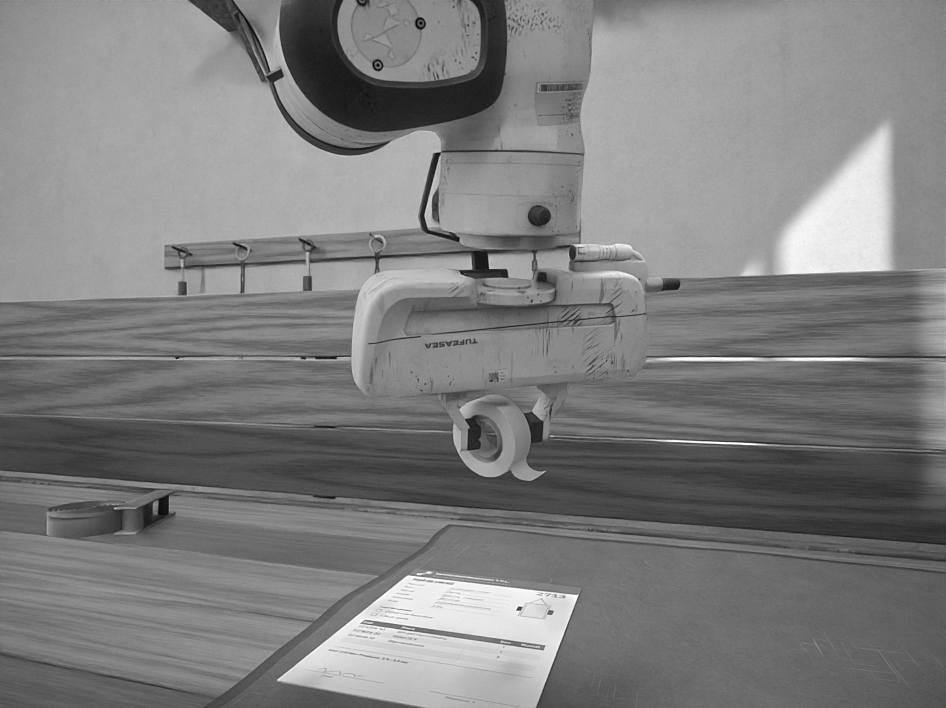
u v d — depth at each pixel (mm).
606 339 414
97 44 2852
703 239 2033
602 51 2150
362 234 2390
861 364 887
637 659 550
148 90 2754
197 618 635
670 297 969
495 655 551
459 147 350
